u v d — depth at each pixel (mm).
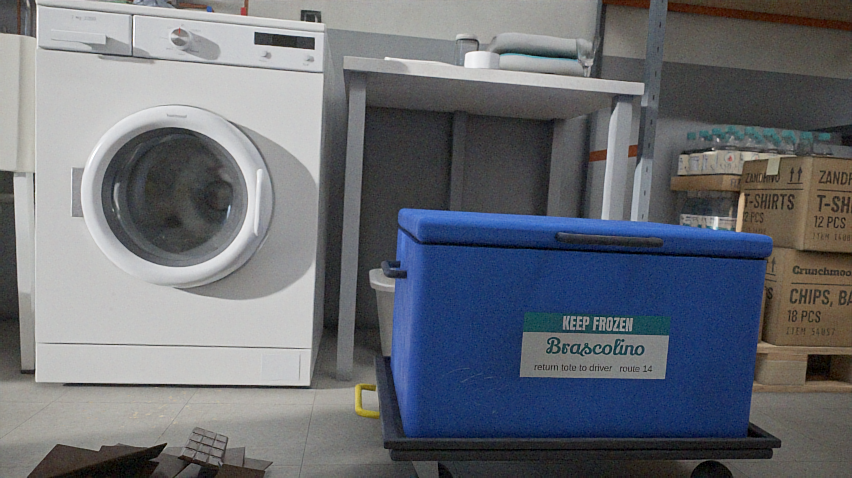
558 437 919
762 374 1665
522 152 2150
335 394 1436
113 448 942
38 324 1344
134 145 1311
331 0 2008
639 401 932
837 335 1684
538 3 2107
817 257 1650
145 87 1327
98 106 1317
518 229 879
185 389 1409
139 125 1289
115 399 1320
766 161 1782
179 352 1395
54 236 1331
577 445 903
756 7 2164
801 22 2239
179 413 1262
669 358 933
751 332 948
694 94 2220
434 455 873
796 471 1157
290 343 1427
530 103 1793
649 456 922
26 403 1267
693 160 2075
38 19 1281
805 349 1665
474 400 894
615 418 930
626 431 934
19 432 1125
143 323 1375
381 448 1149
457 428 895
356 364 1693
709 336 939
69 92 1307
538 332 898
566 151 2173
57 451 901
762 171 1798
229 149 1324
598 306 908
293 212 1398
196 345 1398
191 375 1403
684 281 924
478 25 2085
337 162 2063
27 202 1417
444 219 867
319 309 1710
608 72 2166
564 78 1524
